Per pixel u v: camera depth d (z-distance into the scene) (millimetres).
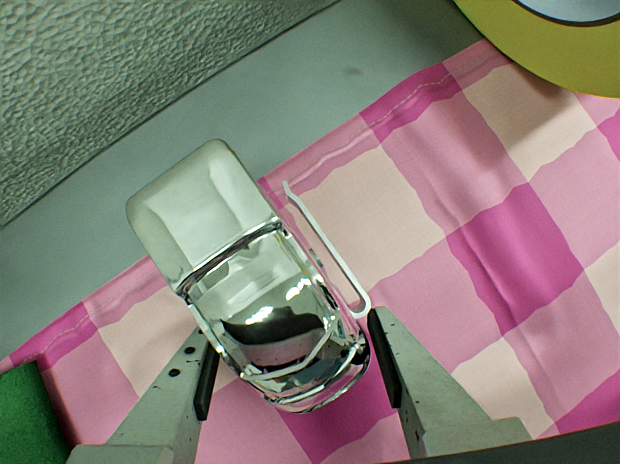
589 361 138
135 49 154
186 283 80
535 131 146
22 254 150
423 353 89
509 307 141
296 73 152
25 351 145
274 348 80
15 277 149
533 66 137
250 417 141
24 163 171
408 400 78
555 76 130
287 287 80
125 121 194
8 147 154
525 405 138
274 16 189
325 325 81
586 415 136
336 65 152
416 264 144
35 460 129
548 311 138
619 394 136
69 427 142
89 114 172
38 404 134
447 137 141
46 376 144
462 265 143
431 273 143
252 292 79
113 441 68
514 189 142
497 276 141
